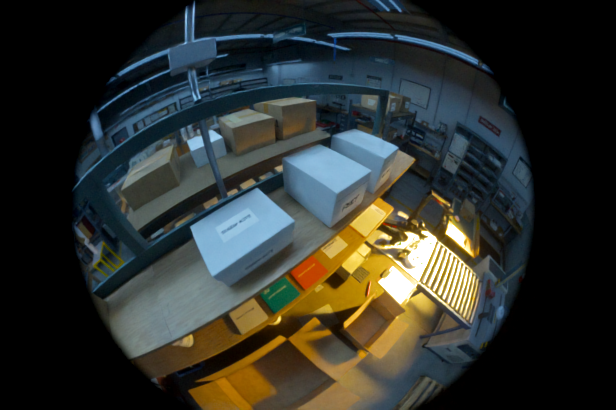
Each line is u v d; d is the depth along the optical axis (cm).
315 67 462.6
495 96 105.4
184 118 24.1
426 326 137.2
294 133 89.5
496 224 206.0
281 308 60.3
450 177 280.3
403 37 98.8
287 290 66.2
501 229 193.1
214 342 46.3
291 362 73.0
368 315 95.5
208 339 46.7
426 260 123.2
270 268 35.3
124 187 40.9
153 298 25.1
